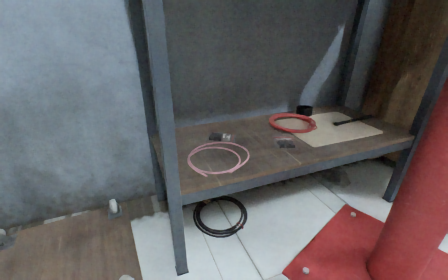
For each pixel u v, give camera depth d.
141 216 0.965
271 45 0.971
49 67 0.741
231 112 1.039
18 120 0.772
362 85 1.247
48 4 0.678
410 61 1.058
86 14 0.718
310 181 1.166
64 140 0.848
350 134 0.889
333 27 1.037
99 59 0.780
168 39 0.827
